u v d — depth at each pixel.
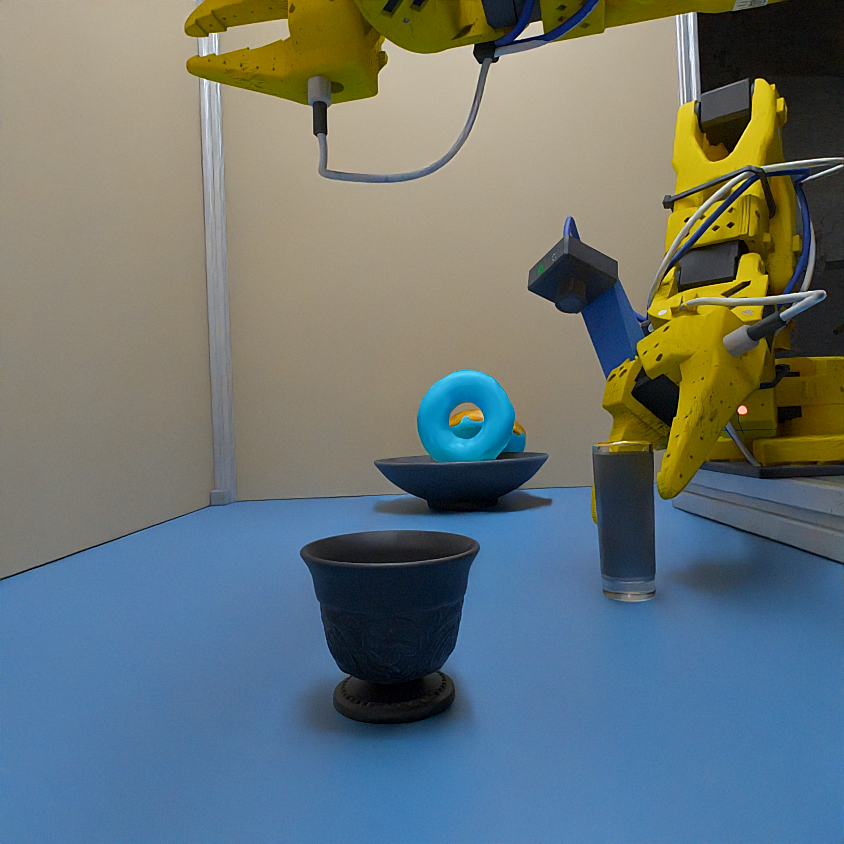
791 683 0.191
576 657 0.220
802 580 0.307
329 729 0.175
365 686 0.188
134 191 0.587
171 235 0.668
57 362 0.455
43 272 0.443
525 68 0.788
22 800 0.146
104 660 0.237
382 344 0.786
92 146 0.516
